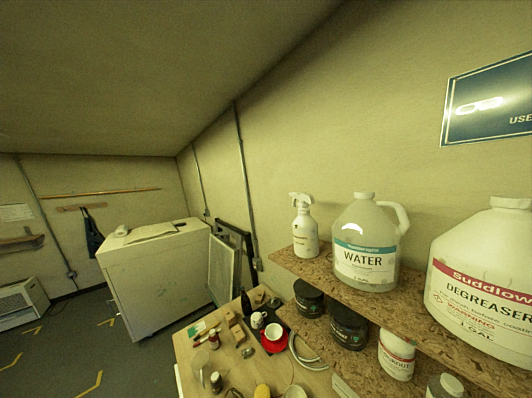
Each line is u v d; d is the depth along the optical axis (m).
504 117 0.285
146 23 0.448
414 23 0.341
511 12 0.259
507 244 0.206
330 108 0.521
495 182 0.310
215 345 0.764
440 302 0.268
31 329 1.730
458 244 0.245
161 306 1.541
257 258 1.170
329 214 0.621
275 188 0.842
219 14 0.437
